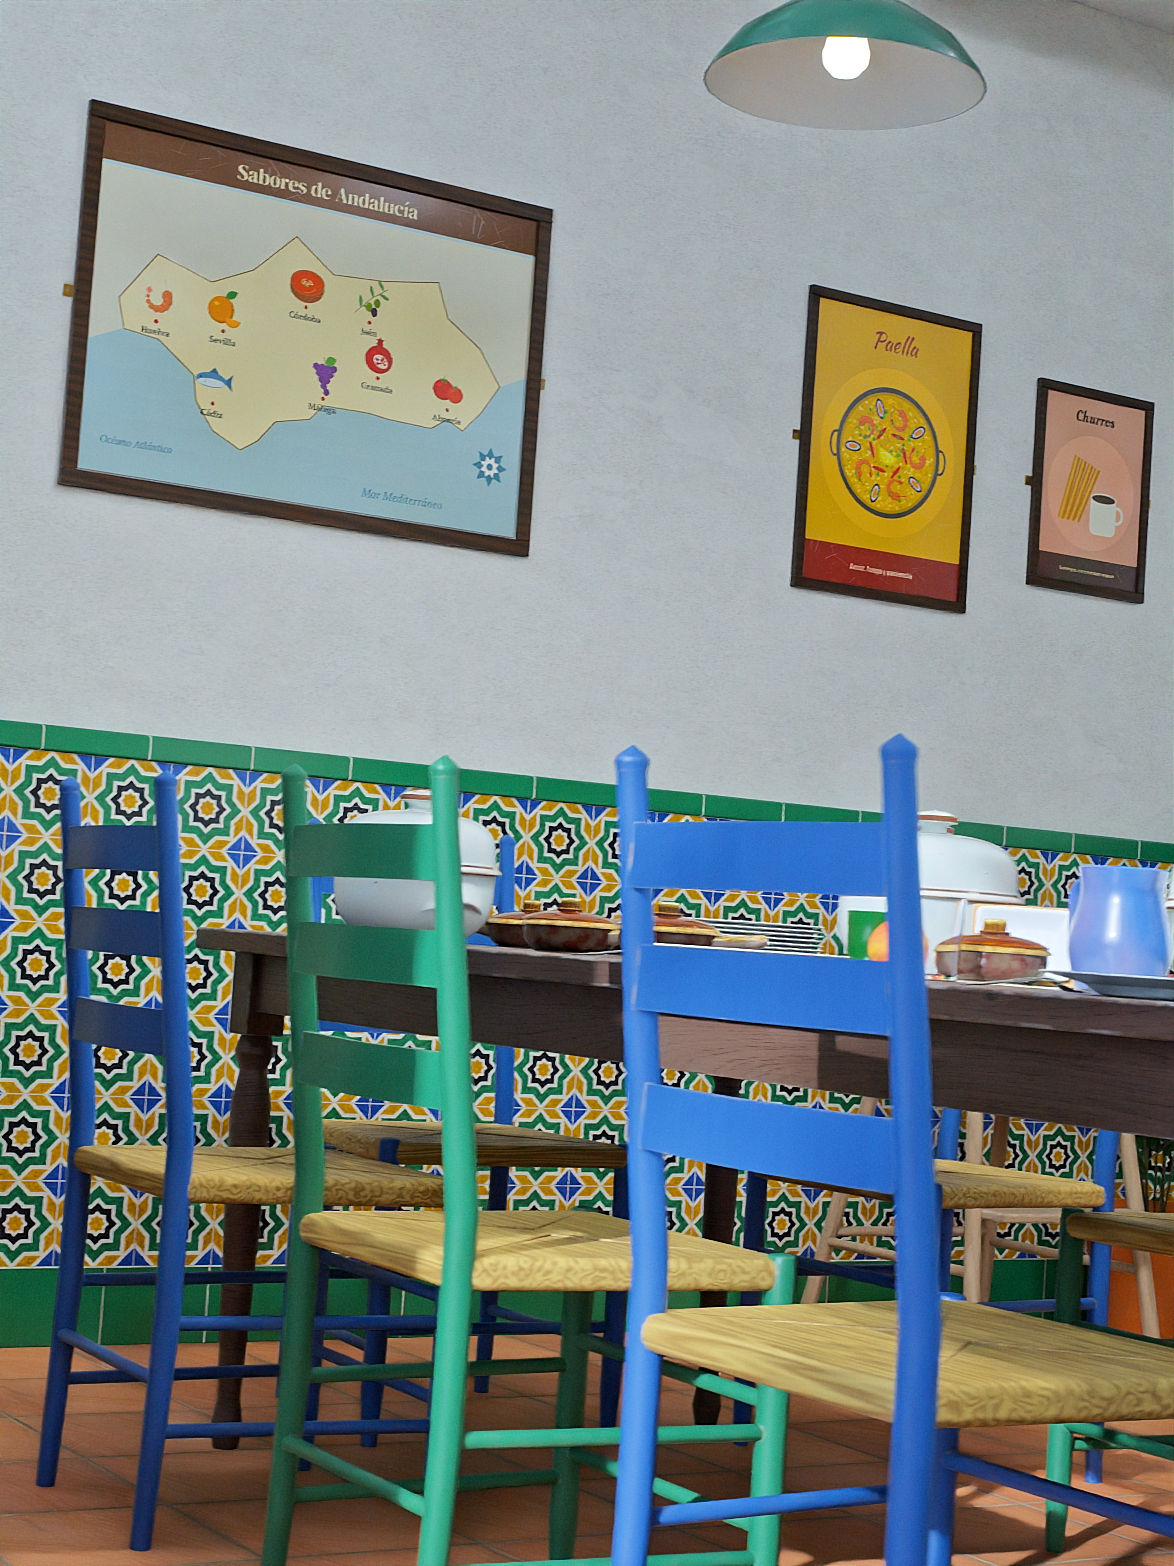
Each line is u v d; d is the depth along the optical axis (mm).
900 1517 1968
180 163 4734
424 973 2602
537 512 5131
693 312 5335
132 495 4676
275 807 4810
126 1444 3775
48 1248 4566
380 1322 3298
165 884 3185
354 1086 2714
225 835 4757
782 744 5435
